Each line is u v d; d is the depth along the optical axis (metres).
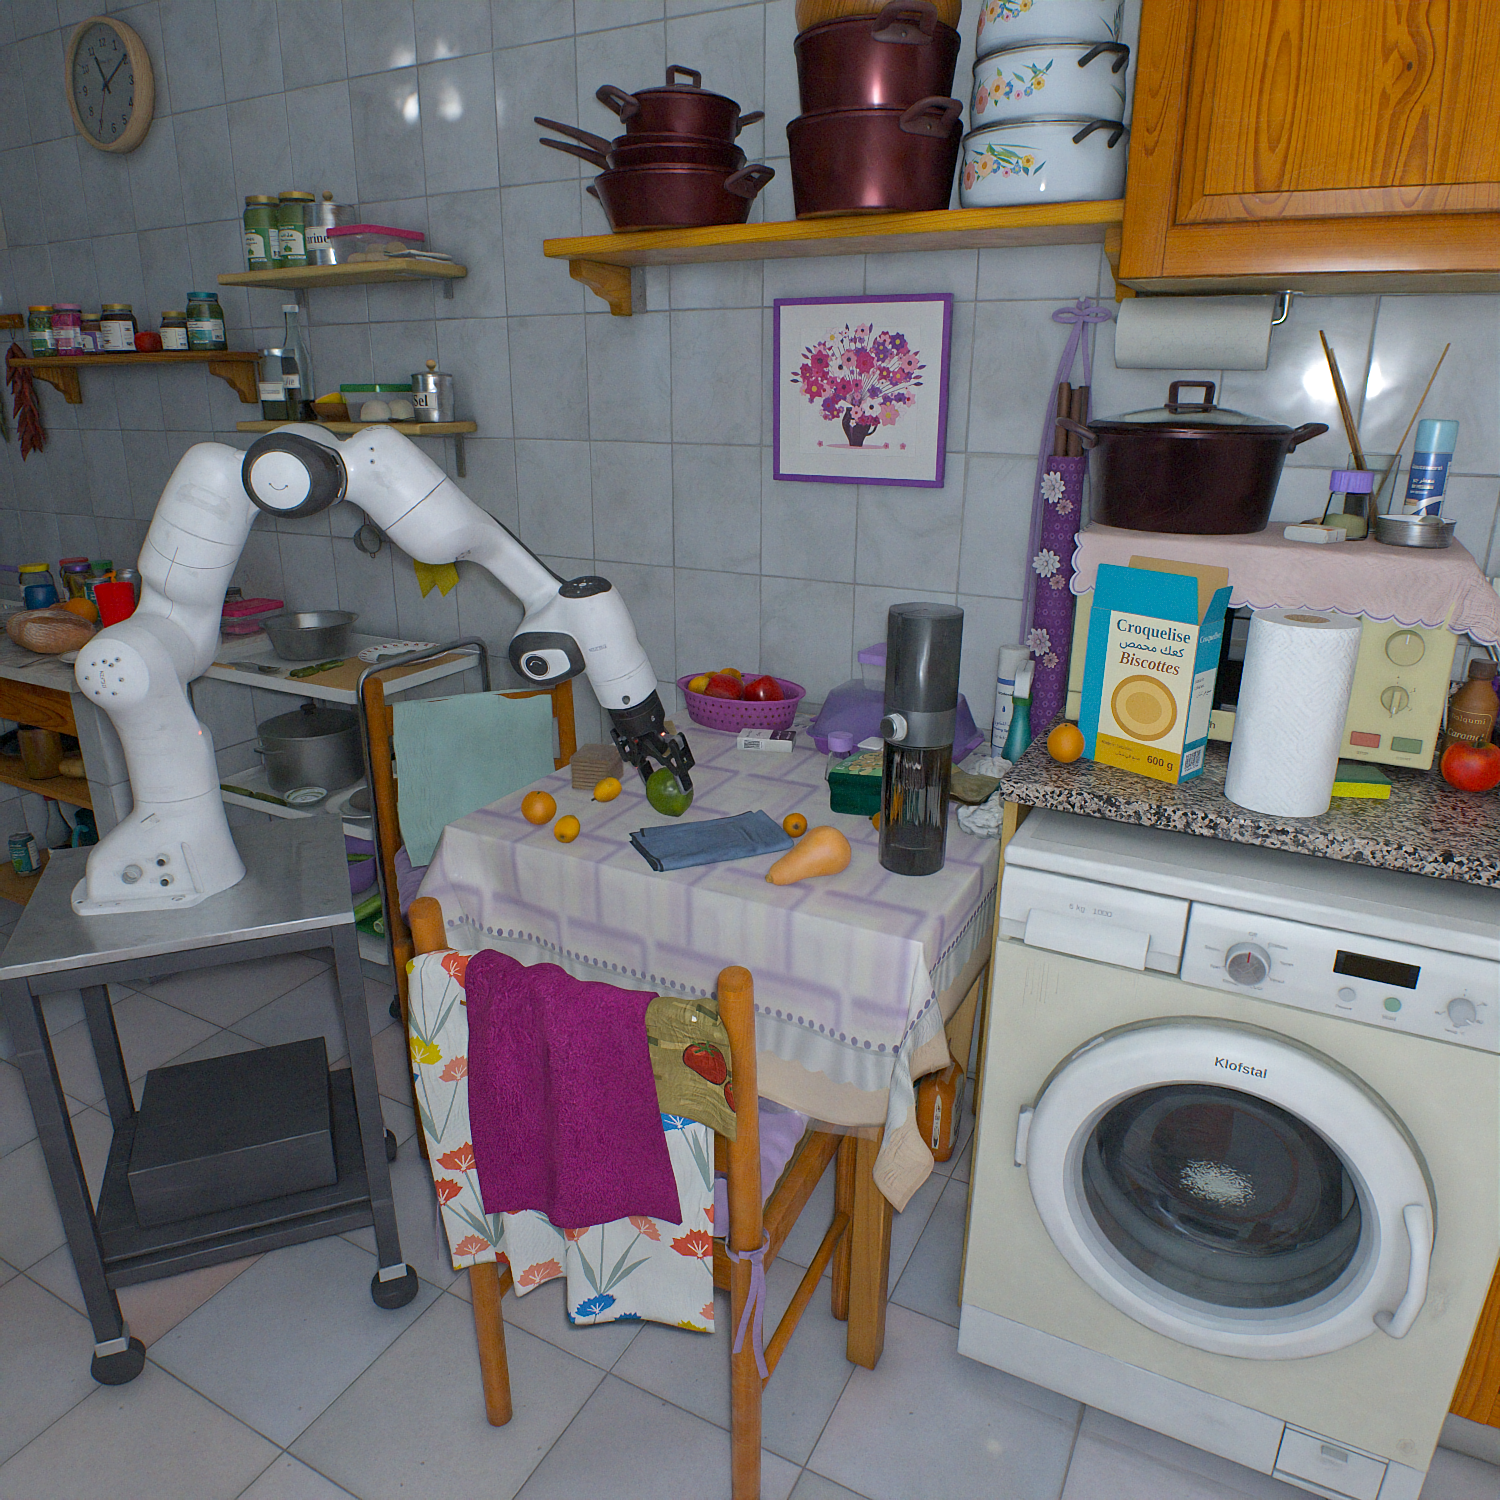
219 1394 1.493
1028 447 1.805
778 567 2.090
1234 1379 1.338
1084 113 1.437
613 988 1.098
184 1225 1.512
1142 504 1.455
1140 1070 1.228
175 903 1.424
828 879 1.411
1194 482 1.412
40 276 2.905
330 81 2.263
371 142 2.257
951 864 1.456
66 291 2.870
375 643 2.639
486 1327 1.395
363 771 2.620
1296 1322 1.231
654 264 2.006
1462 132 1.192
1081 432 1.497
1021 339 1.760
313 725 2.502
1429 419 1.412
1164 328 1.552
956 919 1.366
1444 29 1.172
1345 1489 1.310
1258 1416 1.340
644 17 1.901
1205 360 1.556
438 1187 1.266
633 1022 1.069
